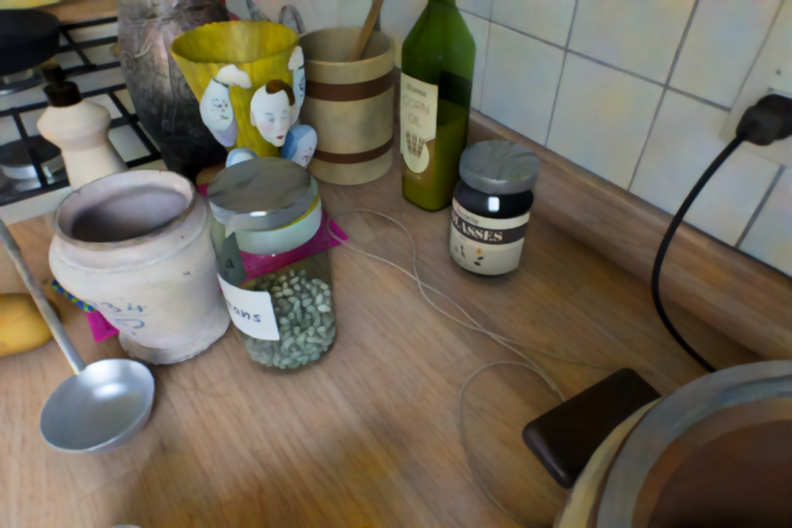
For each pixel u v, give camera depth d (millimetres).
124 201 461
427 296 526
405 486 382
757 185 428
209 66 427
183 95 521
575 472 247
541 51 549
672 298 519
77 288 377
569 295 527
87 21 1144
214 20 515
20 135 761
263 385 447
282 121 466
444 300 522
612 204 533
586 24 495
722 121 430
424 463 395
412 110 558
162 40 494
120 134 837
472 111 669
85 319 503
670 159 480
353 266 560
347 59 680
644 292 530
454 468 392
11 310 443
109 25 1199
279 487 381
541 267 558
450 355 470
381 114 627
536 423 266
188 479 386
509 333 490
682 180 478
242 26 508
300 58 463
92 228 449
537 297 525
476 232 494
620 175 530
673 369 460
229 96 447
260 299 388
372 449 403
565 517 203
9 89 903
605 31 482
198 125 545
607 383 283
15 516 367
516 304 518
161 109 531
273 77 453
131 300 382
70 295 511
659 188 500
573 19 506
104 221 456
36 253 575
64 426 402
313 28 782
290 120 474
